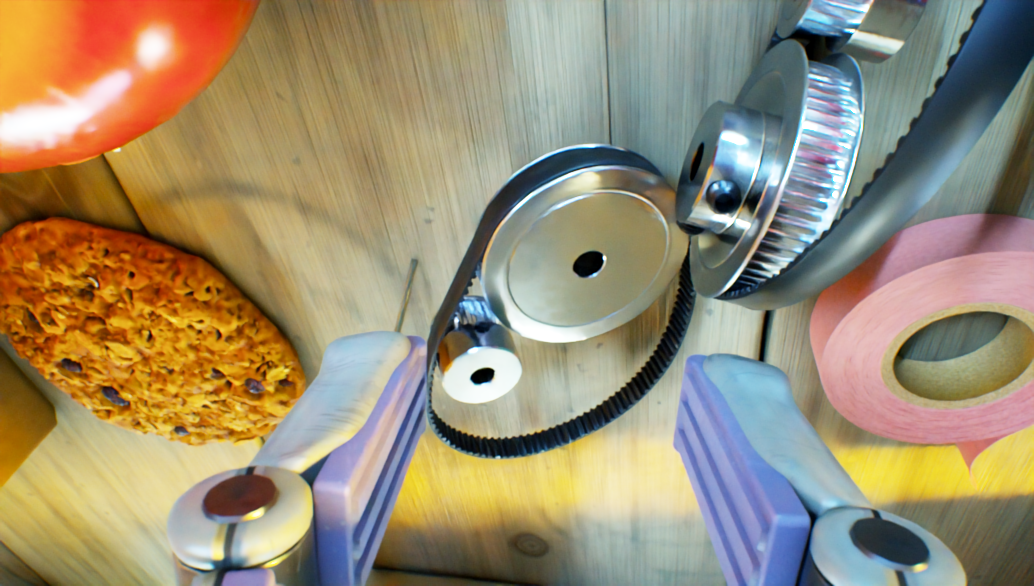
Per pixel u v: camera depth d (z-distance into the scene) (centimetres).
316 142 14.0
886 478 18.0
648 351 16.4
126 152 14.9
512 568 24.1
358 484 6.5
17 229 16.2
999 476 17.3
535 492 20.9
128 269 16.1
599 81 12.3
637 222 12.3
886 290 12.7
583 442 19.0
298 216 15.3
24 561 30.2
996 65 5.8
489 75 12.5
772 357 15.9
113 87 8.5
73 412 21.8
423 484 21.5
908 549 5.6
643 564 22.7
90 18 7.7
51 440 23.1
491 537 23.0
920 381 14.7
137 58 8.3
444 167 13.9
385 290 16.4
